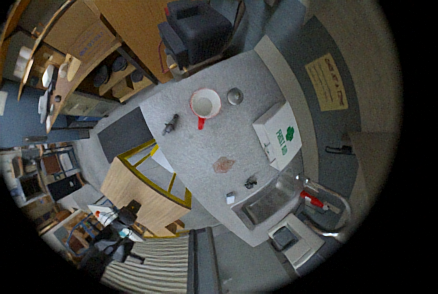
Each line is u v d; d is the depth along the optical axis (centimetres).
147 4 30.8
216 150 30.3
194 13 27.4
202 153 30.0
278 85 35.5
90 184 83.2
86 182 82.3
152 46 62.1
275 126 24.8
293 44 19.6
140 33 45.9
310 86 19.7
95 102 71.5
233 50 54.8
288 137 23.9
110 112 120.0
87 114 74.2
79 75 36.8
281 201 24.7
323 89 14.6
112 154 106.3
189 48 34.5
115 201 22.1
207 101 32.8
